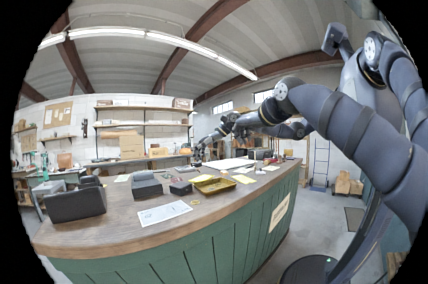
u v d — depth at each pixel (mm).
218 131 512
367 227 166
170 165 2585
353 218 821
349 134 77
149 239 157
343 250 491
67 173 663
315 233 923
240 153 3768
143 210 239
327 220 1056
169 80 2922
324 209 1320
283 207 734
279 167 679
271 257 787
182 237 222
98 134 1454
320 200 1611
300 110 143
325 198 1624
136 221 190
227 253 348
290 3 529
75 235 66
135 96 1908
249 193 361
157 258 174
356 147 71
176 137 2655
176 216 235
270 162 790
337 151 1935
